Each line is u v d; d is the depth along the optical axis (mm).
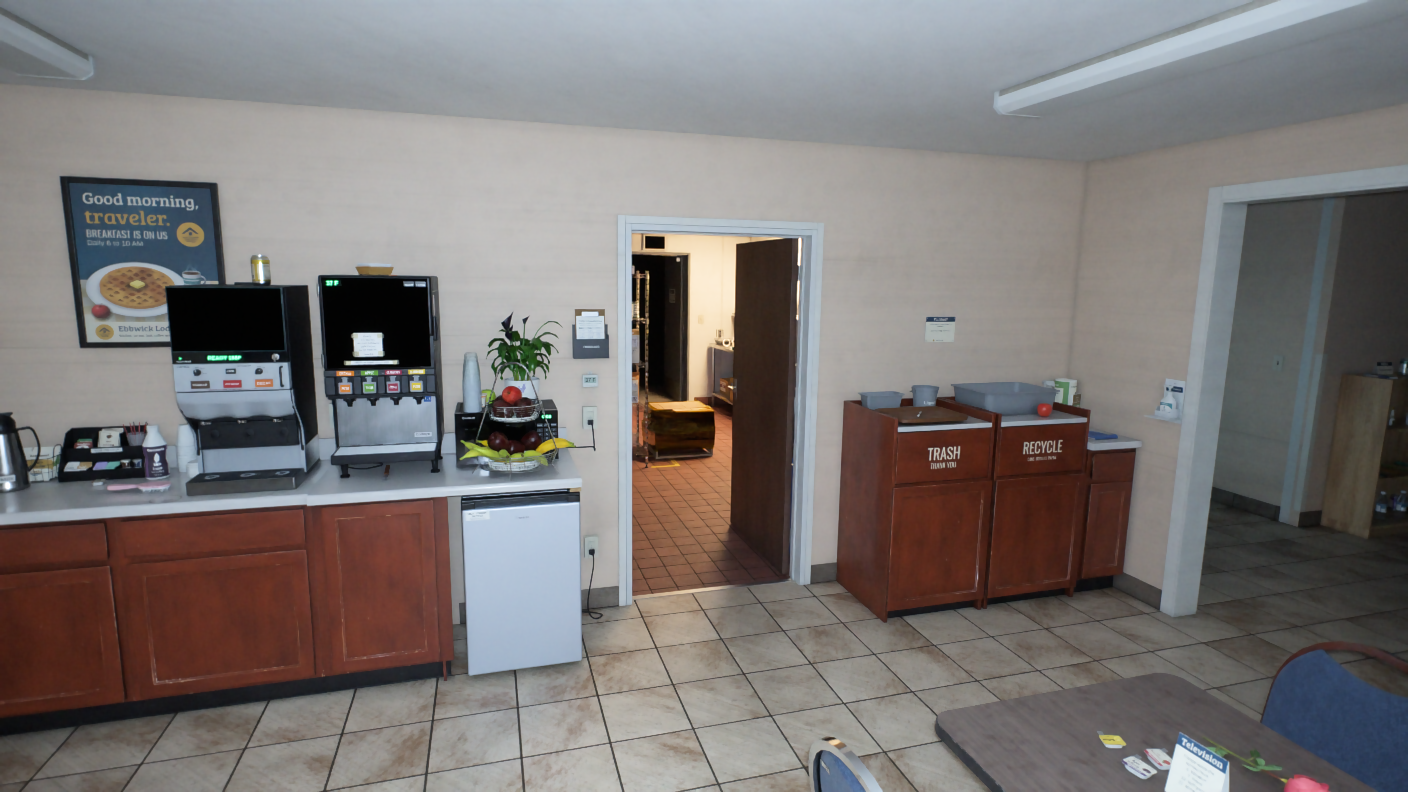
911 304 4242
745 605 4031
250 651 2963
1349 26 1818
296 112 3218
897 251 4164
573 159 3582
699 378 10186
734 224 3853
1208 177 3702
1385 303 5370
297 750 2759
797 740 2863
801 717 3012
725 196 3828
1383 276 5321
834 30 2145
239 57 2507
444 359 3552
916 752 2801
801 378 4180
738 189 3843
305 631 3005
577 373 3748
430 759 2720
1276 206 5542
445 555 3140
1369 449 5196
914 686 3254
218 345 2816
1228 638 3740
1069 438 4016
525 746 2802
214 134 3144
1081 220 4492
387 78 2752
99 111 3017
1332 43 2196
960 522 3876
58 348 3101
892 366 4269
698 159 3758
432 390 3067
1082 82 2421
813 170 3945
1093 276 4421
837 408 4208
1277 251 5545
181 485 3005
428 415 3213
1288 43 1953
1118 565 4227
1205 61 2123
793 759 2749
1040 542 4052
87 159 3030
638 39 2253
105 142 3039
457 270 3507
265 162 3213
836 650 3558
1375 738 1719
